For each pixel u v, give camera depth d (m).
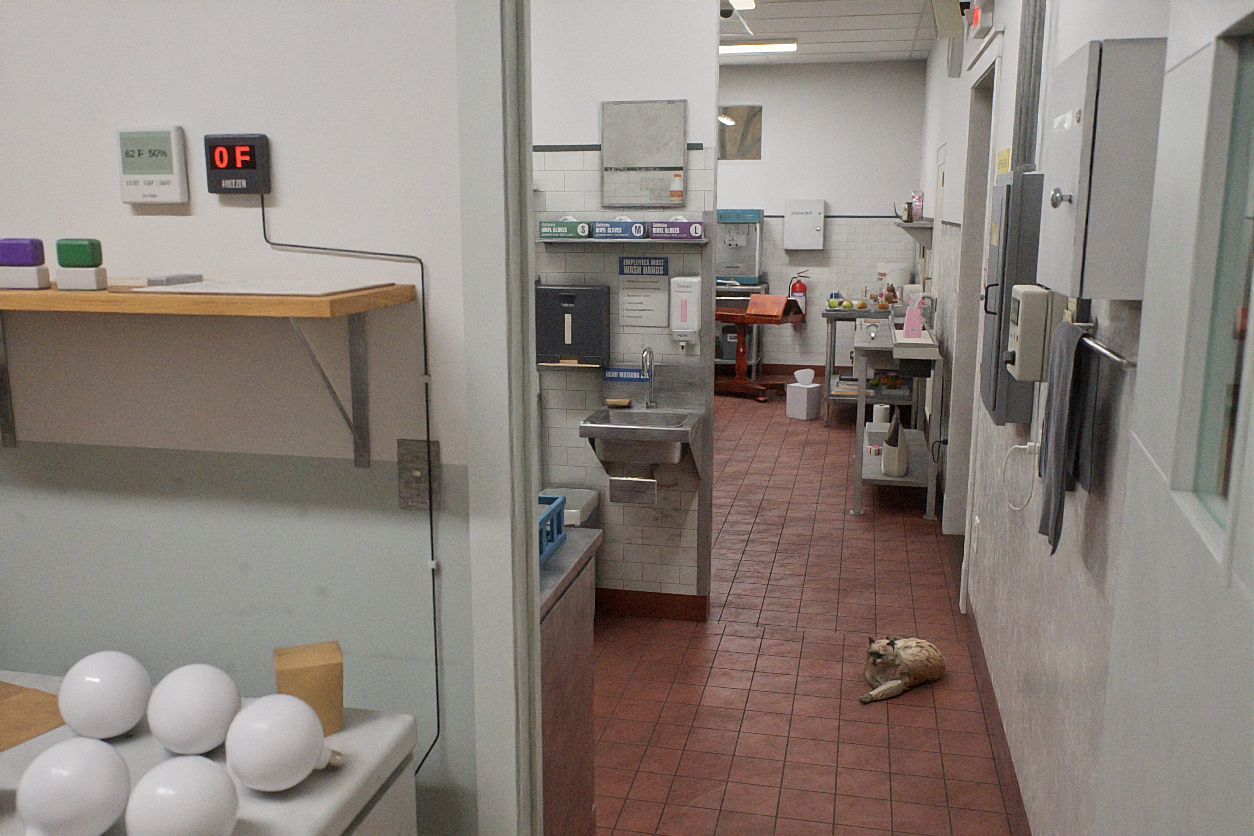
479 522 1.679
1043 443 2.204
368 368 1.684
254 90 1.638
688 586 4.239
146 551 1.839
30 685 1.751
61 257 1.498
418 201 1.614
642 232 3.876
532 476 1.707
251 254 1.691
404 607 1.750
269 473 1.758
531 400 1.684
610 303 4.092
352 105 1.608
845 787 3.045
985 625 3.694
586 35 3.922
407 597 1.746
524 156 1.610
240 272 1.701
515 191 1.601
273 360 1.717
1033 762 2.645
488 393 1.635
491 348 1.620
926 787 3.045
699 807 2.944
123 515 1.836
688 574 4.229
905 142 9.816
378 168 1.618
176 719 1.471
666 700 3.581
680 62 3.867
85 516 1.853
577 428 4.216
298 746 1.394
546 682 2.071
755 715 3.476
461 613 1.729
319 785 1.449
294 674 1.545
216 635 1.841
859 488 5.713
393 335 1.664
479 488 1.668
